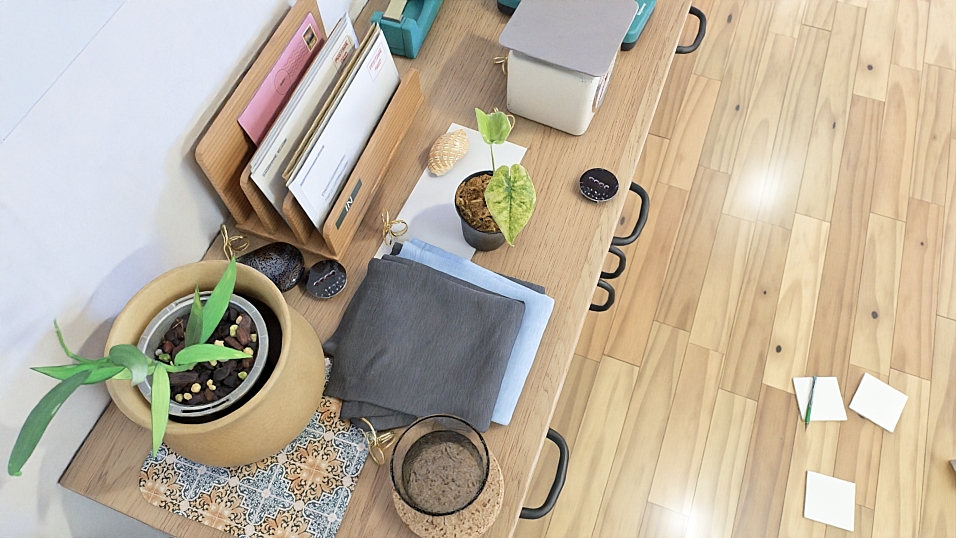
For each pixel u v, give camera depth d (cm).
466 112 82.0
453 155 76.2
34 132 48.4
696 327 160.8
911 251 169.5
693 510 141.8
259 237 73.9
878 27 205.0
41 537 63.3
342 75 69.0
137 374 41.4
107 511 72.2
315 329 69.1
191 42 61.1
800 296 164.2
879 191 177.9
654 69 84.8
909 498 142.4
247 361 55.6
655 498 143.0
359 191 72.1
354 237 74.1
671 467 145.9
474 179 69.5
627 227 173.7
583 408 152.1
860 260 168.5
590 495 143.5
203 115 66.1
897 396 151.8
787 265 168.1
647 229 173.4
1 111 44.5
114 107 54.9
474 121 81.3
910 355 156.9
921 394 152.7
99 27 49.9
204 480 62.2
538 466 146.4
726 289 165.3
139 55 55.6
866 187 178.5
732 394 153.2
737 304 163.4
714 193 178.2
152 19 55.7
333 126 67.1
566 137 80.1
